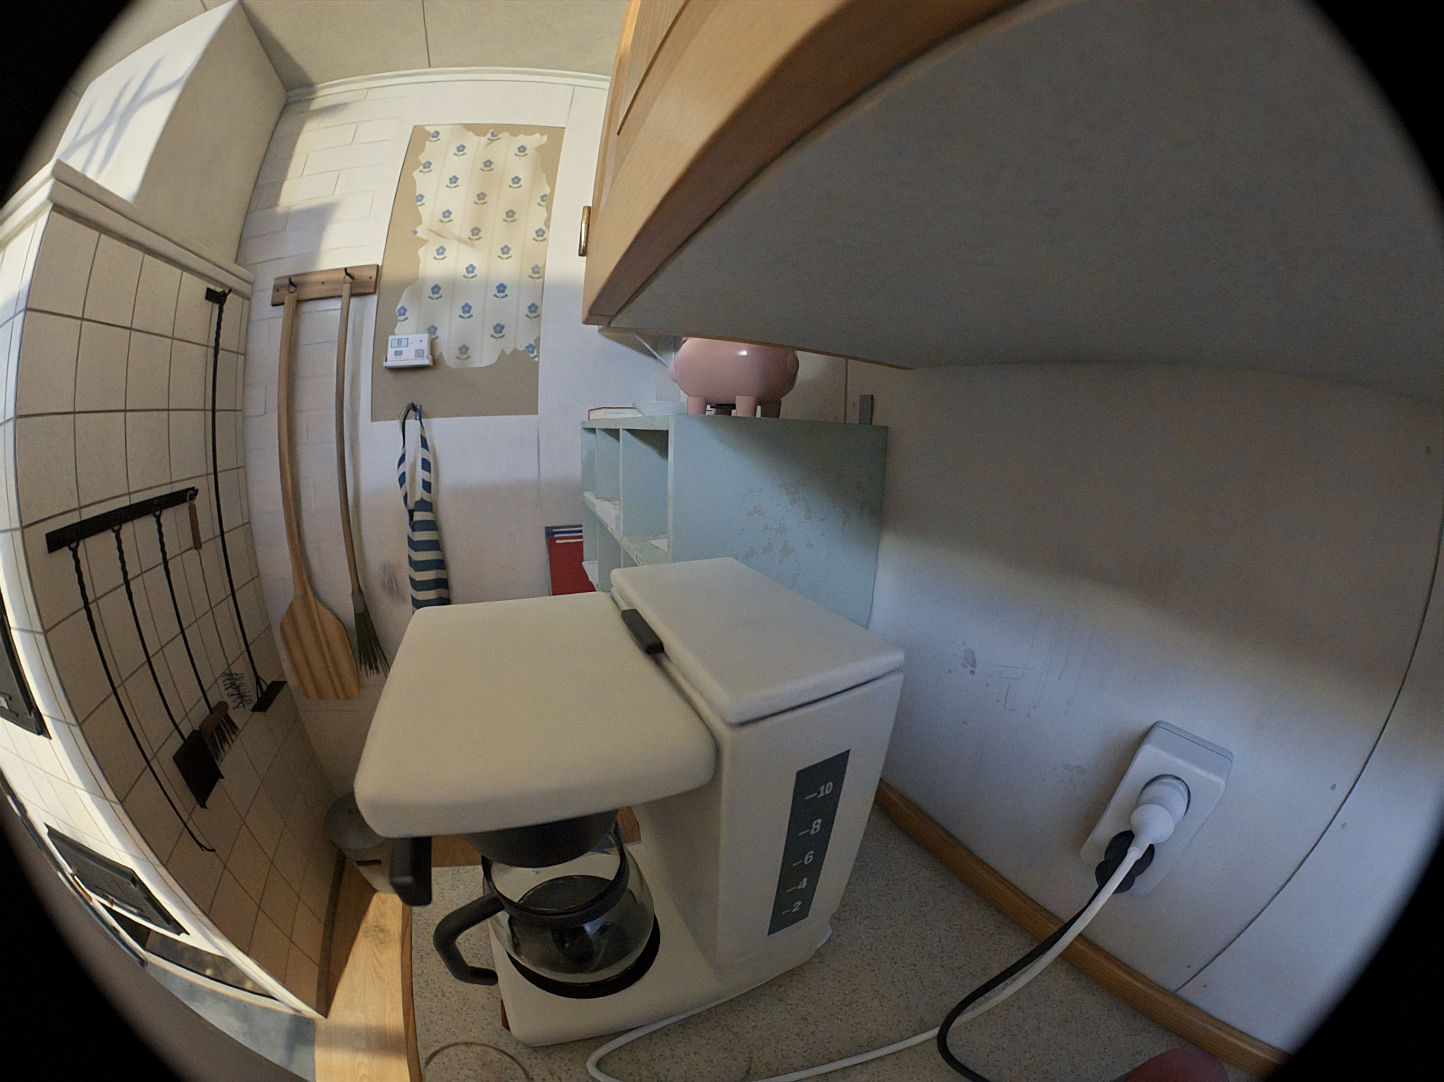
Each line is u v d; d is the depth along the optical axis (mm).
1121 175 58
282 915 412
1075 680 273
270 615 843
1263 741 119
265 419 769
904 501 450
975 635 369
